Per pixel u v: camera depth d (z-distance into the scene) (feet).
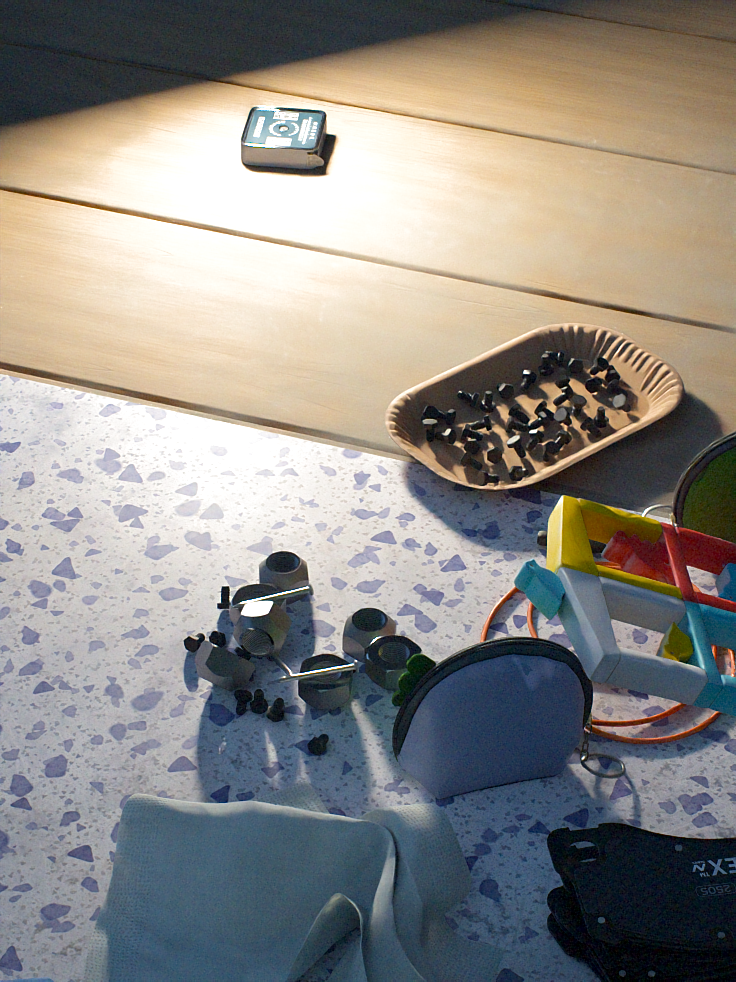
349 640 4.671
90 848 4.295
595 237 5.893
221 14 6.768
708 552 4.726
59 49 6.601
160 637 4.732
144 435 5.239
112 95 6.405
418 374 5.440
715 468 4.797
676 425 5.304
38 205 5.974
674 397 5.289
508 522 5.023
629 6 6.838
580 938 4.026
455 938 4.131
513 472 5.108
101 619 4.771
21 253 5.805
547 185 6.079
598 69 6.550
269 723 4.549
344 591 4.846
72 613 4.784
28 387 5.370
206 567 4.898
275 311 5.627
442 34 6.693
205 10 6.786
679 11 6.819
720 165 6.166
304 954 3.972
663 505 5.023
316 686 4.530
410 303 5.657
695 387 5.415
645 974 3.968
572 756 4.491
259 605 4.635
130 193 6.023
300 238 5.872
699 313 5.644
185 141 6.224
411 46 6.637
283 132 6.151
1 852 4.285
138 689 4.616
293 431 5.292
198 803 4.196
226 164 6.138
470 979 4.060
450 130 6.285
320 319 5.604
